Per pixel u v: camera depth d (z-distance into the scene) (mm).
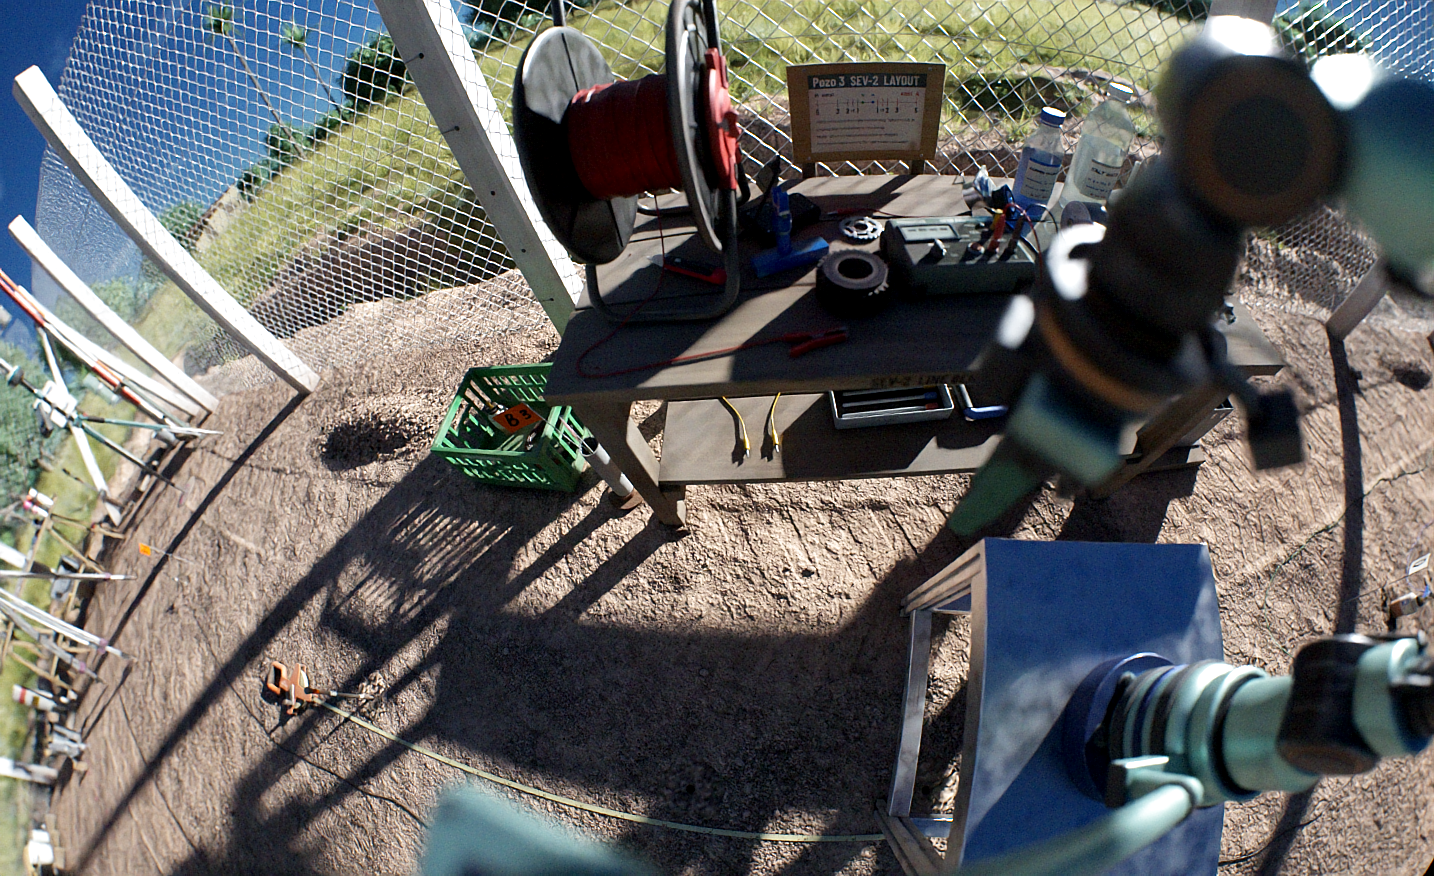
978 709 360
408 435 1410
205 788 663
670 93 317
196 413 2285
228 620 1098
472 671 923
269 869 531
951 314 496
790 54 3345
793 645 859
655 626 934
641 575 1009
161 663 993
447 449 1062
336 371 1851
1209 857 148
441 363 1637
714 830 658
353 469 1408
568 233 462
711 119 399
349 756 792
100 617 1239
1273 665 458
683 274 627
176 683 930
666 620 938
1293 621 480
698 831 660
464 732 831
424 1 526
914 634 703
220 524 1430
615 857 59
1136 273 80
